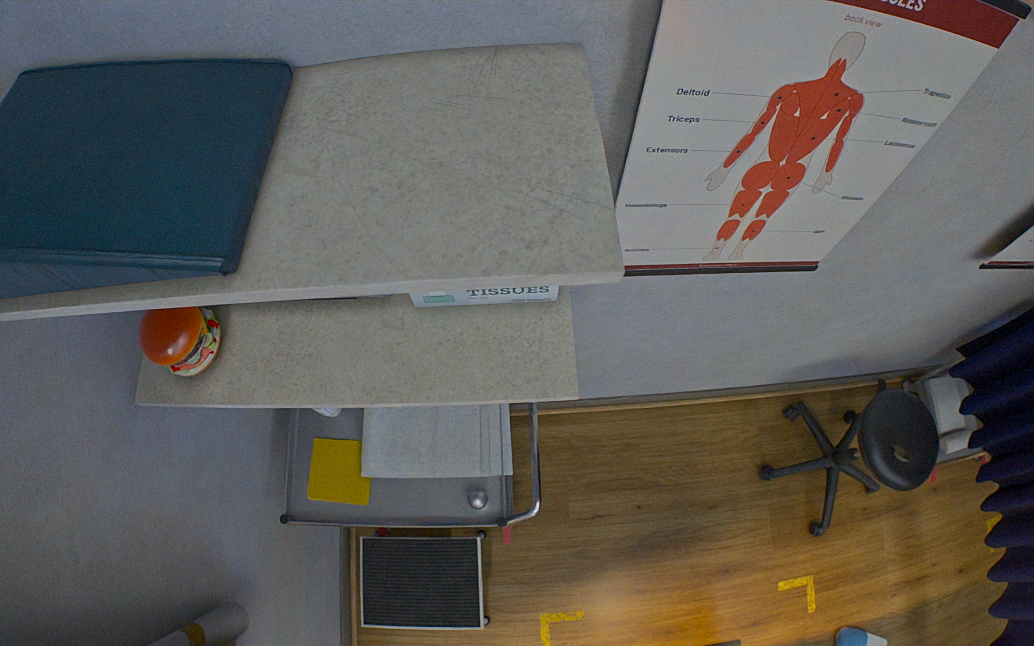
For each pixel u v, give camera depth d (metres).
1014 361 1.201
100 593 0.532
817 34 0.391
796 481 1.737
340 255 0.365
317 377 0.691
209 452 0.910
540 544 1.680
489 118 0.420
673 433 1.833
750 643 1.499
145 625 0.611
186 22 0.383
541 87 0.436
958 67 0.394
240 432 1.046
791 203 0.654
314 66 0.461
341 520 1.004
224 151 0.376
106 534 0.578
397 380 0.689
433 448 1.050
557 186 0.388
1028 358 1.147
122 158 0.347
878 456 1.233
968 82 0.410
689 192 0.633
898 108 0.467
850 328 1.279
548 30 0.450
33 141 0.326
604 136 0.595
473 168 0.396
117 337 0.665
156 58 0.413
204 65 0.410
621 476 1.773
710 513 1.706
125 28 0.368
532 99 0.429
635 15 0.432
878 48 0.394
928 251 0.869
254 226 0.379
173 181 0.352
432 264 0.361
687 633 1.531
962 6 0.323
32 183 0.313
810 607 1.534
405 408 1.085
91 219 0.320
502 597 1.605
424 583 1.443
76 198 0.322
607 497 1.744
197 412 0.883
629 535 1.685
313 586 1.320
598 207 0.379
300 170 0.402
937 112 0.463
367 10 0.412
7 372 0.434
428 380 0.688
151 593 0.649
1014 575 1.015
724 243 0.755
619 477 1.772
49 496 0.478
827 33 0.388
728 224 0.705
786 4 0.365
